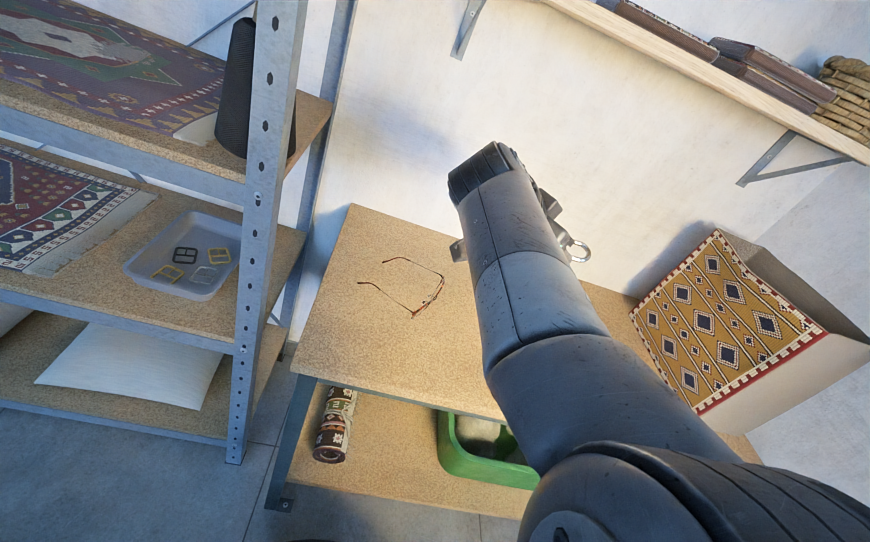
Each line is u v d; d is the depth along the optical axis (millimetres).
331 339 571
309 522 918
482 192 312
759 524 86
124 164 445
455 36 662
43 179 737
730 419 714
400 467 934
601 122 751
